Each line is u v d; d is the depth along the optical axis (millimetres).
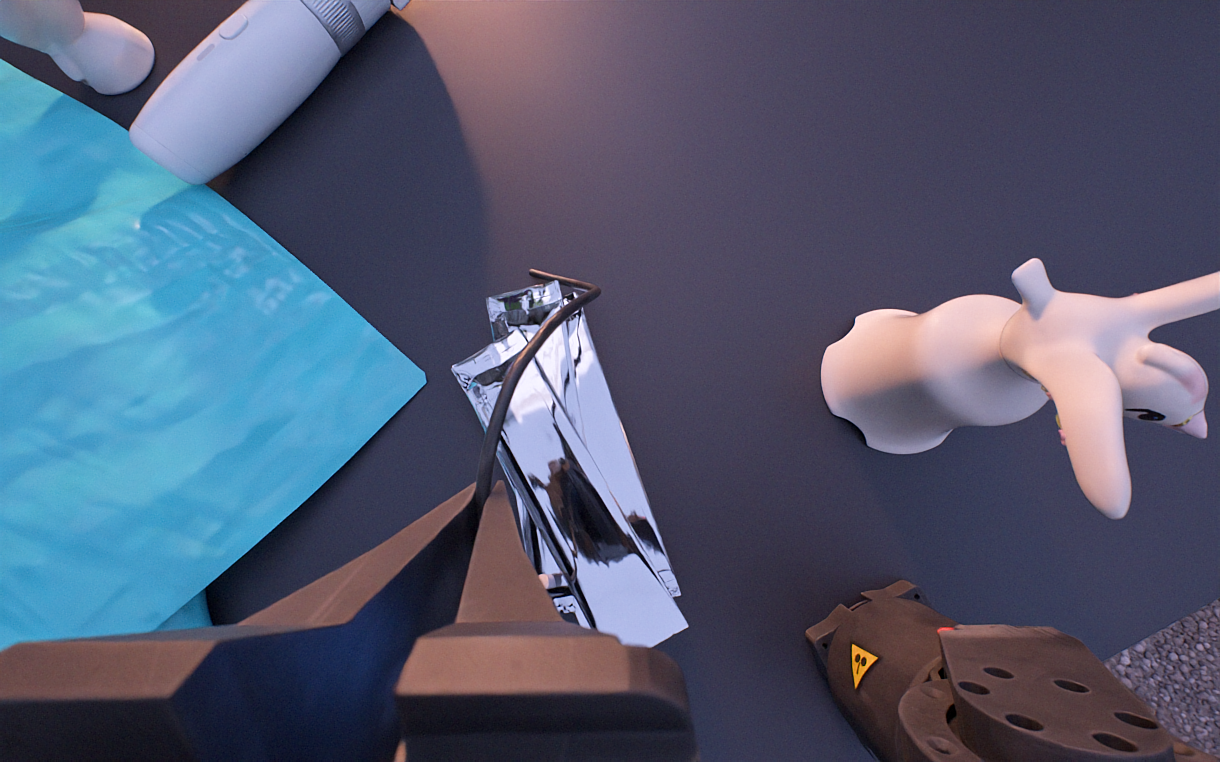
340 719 66
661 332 223
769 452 213
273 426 206
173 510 185
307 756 60
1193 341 214
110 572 174
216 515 191
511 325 208
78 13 226
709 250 229
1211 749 925
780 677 198
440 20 254
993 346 148
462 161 240
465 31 252
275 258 227
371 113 246
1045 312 129
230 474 196
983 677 112
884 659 159
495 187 237
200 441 195
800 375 218
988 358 149
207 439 196
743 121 239
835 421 214
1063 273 221
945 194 229
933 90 238
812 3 248
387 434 220
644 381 220
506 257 231
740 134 238
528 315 209
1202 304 114
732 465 212
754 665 199
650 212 233
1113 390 103
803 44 245
